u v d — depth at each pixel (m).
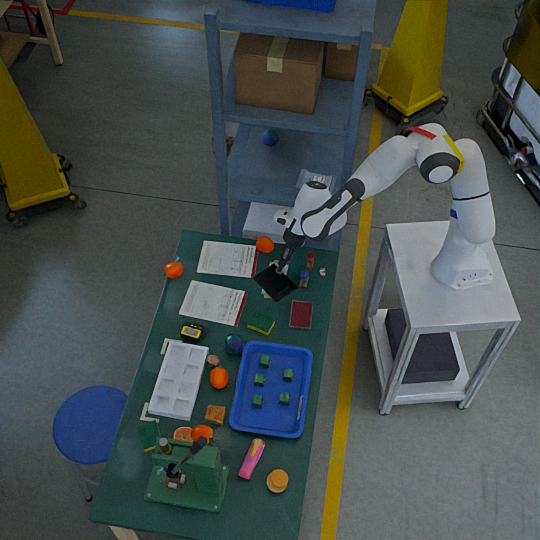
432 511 2.647
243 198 2.465
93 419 2.378
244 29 1.881
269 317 2.255
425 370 2.737
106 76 4.244
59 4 4.715
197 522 1.877
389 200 3.633
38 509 2.638
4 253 3.394
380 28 4.577
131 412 2.072
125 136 3.916
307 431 2.040
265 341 2.227
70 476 2.718
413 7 3.499
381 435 2.833
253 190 2.471
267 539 1.851
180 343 2.185
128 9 4.686
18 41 4.124
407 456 2.780
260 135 2.648
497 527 2.612
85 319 3.164
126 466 1.971
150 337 2.232
